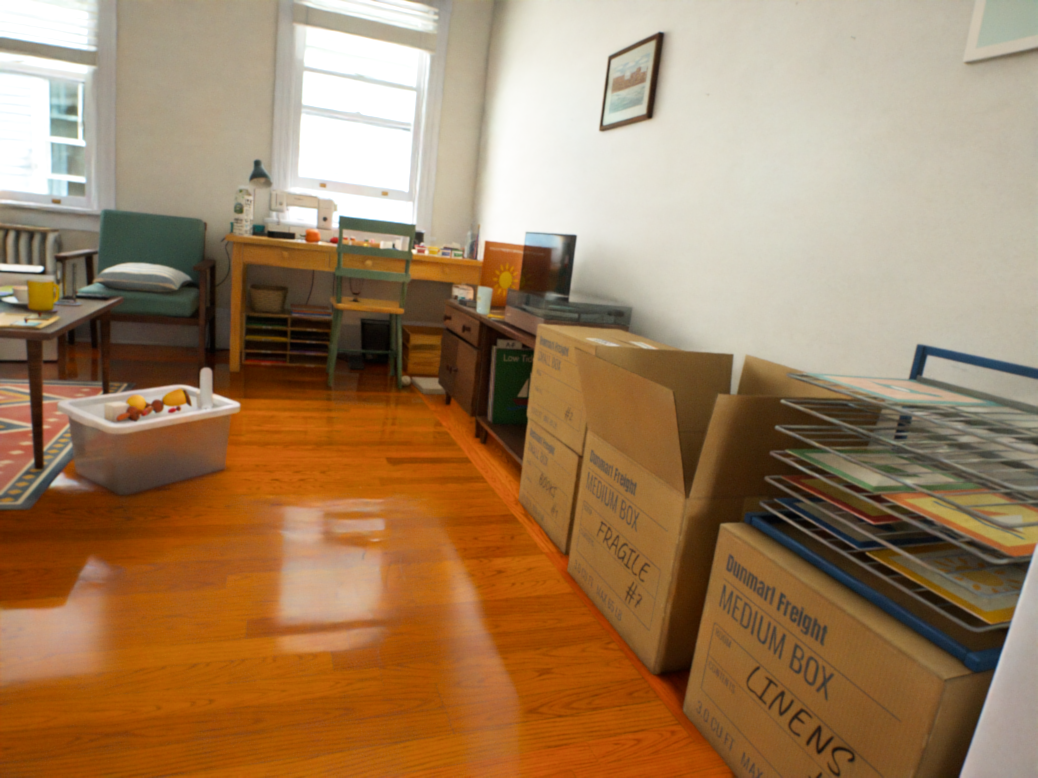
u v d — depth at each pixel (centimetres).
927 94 134.4
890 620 90.4
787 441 132.7
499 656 138.3
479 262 388.4
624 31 258.3
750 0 187.7
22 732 101.8
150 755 101.3
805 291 165.6
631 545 147.7
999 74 120.2
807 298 164.9
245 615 141.3
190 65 373.8
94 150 365.7
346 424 287.5
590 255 280.9
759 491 135.4
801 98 168.2
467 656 137.0
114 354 364.1
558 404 195.6
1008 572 98.0
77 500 184.2
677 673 139.5
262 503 198.1
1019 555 80.0
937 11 132.3
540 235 290.7
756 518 118.2
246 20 378.0
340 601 151.4
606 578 158.2
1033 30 112.6
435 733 114.2
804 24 167.6
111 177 371.9
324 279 429.3
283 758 104.5
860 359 149.2
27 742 100.1
